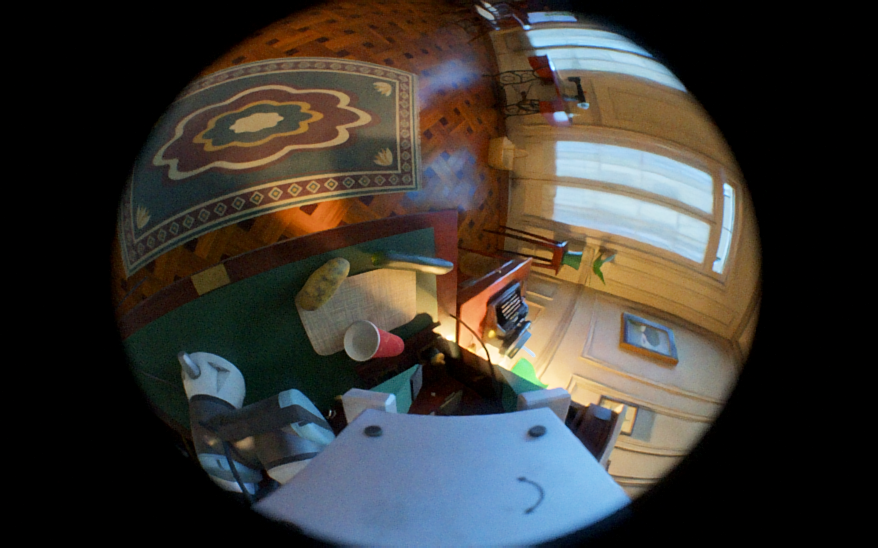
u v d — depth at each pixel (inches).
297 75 14.18
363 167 35.58
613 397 23.26
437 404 22.12
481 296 32.59
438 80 35.46
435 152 46.93
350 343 12.69
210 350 5.58
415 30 17.91
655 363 25.86
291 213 29.29
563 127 49.16
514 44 31.39
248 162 19.03
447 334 23.04
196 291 4.94
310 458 3.13
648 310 46.33
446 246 17.63
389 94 30.05
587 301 59.73
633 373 26.47
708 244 21.37
